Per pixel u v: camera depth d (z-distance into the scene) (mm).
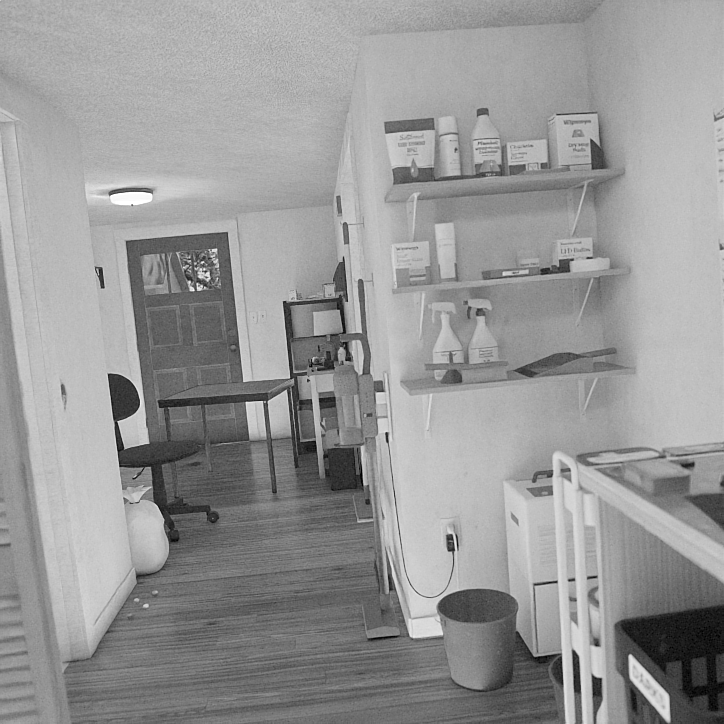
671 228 1992
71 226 2987
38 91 2649
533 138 2471
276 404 6815
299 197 5979
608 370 2297
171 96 2881
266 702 2278
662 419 2158
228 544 3874
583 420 2574
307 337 6695
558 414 2571
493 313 2520
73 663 2644
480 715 2104
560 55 2450
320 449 5131
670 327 2054
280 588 3206
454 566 2600
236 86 2833
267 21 2206
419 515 2573
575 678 1971
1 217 2493
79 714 2288
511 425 2563
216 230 6606
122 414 4345
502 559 2609
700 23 1736
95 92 2732
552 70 2453
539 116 2465
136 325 6658
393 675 2377
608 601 1448
